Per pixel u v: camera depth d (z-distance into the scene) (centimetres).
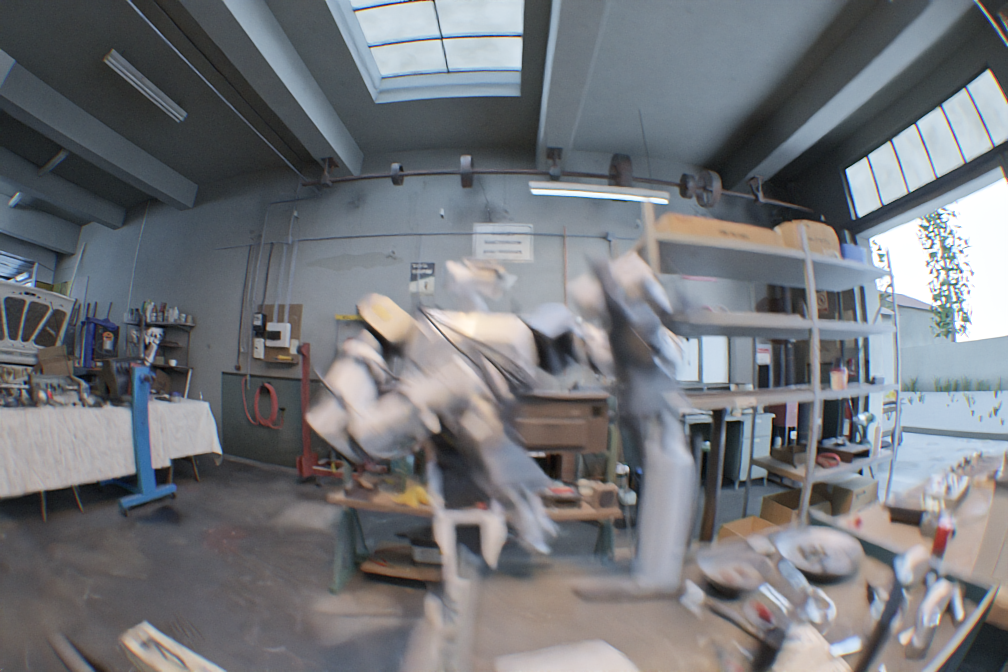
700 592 35.6
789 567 35.2
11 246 259.4
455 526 82.1
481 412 52.4
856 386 159.6
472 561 44.4
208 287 384.7
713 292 370.5
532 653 28.2
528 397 49.2
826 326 149.7
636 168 386.6
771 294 368.8
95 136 195.6
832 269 163.5
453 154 392.3
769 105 249.8
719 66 222.0
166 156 310.6
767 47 182.7
